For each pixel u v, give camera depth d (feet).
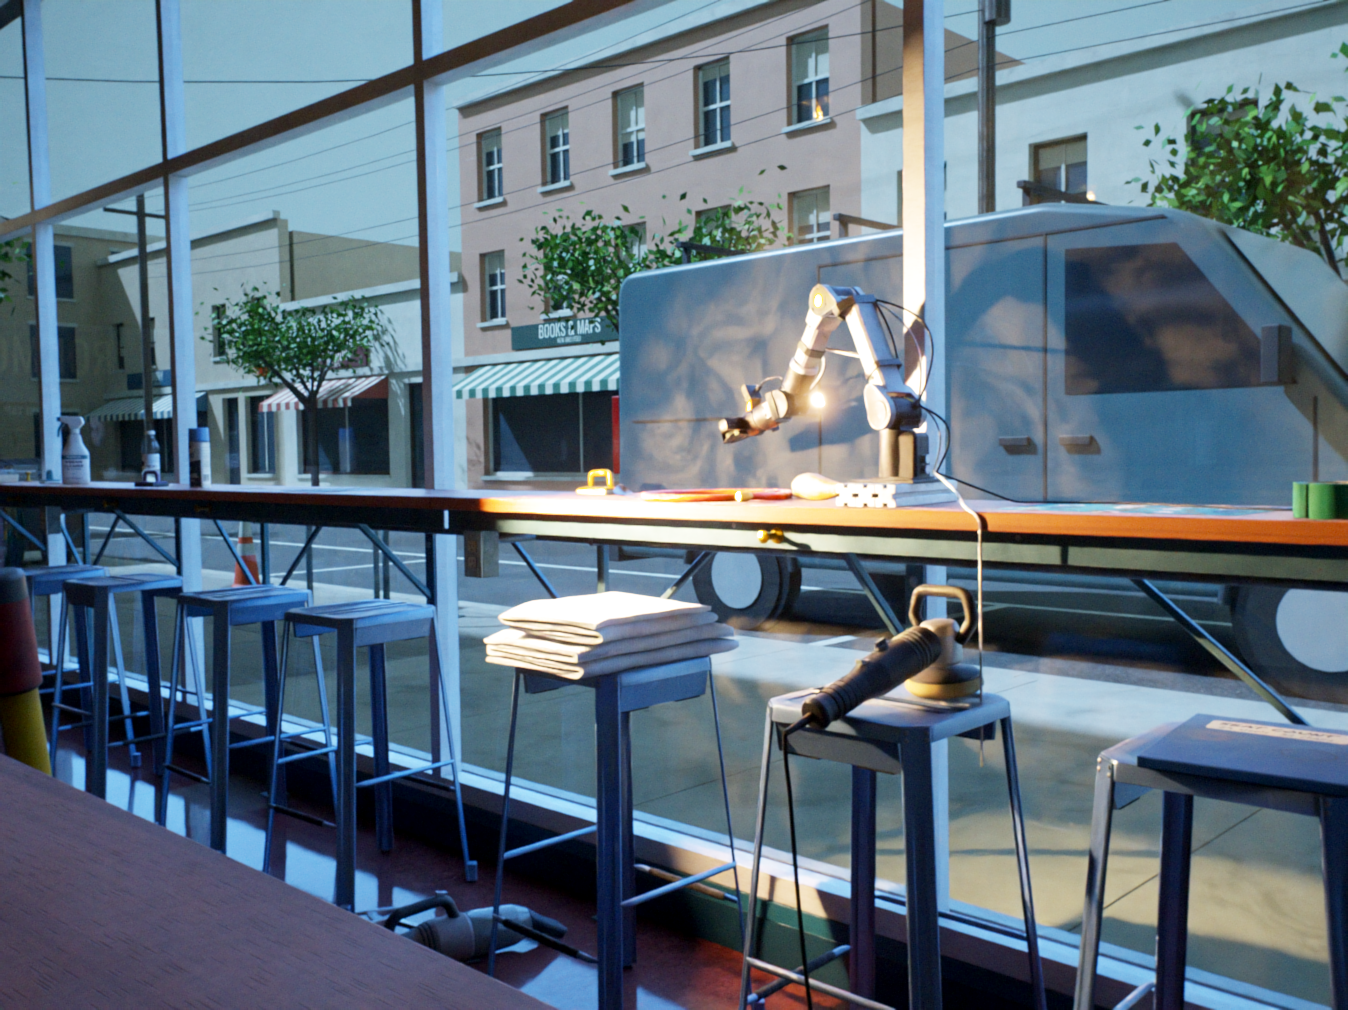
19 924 0.988
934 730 6.014
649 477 27.503
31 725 4.508
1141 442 19.733
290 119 13.544
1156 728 5.874
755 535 7.768
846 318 7.677
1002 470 21.446
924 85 8.012
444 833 12.014
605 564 9.893
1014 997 7.797
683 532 8.204
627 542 9.538
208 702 15.940
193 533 15.971
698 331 26.287
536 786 12.345
